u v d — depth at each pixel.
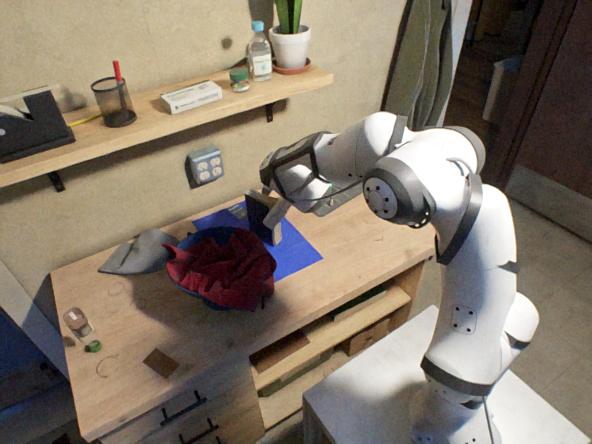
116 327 1.098
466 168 0.592
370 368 1.016
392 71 1.569
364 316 1.552
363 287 1.173
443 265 0.610
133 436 1.071
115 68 0.884
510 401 0.932
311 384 1.708
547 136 2.330
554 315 2.023
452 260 0.583
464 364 0.608
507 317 0.663
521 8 6.182
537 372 1.805
